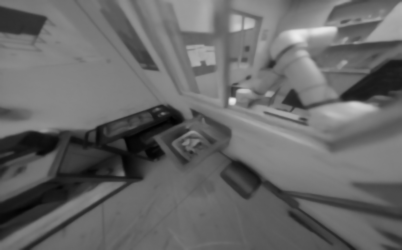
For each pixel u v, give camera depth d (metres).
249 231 0.779
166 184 1.115
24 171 0.553
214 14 0.221
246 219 0.836
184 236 0.784
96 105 0.915
